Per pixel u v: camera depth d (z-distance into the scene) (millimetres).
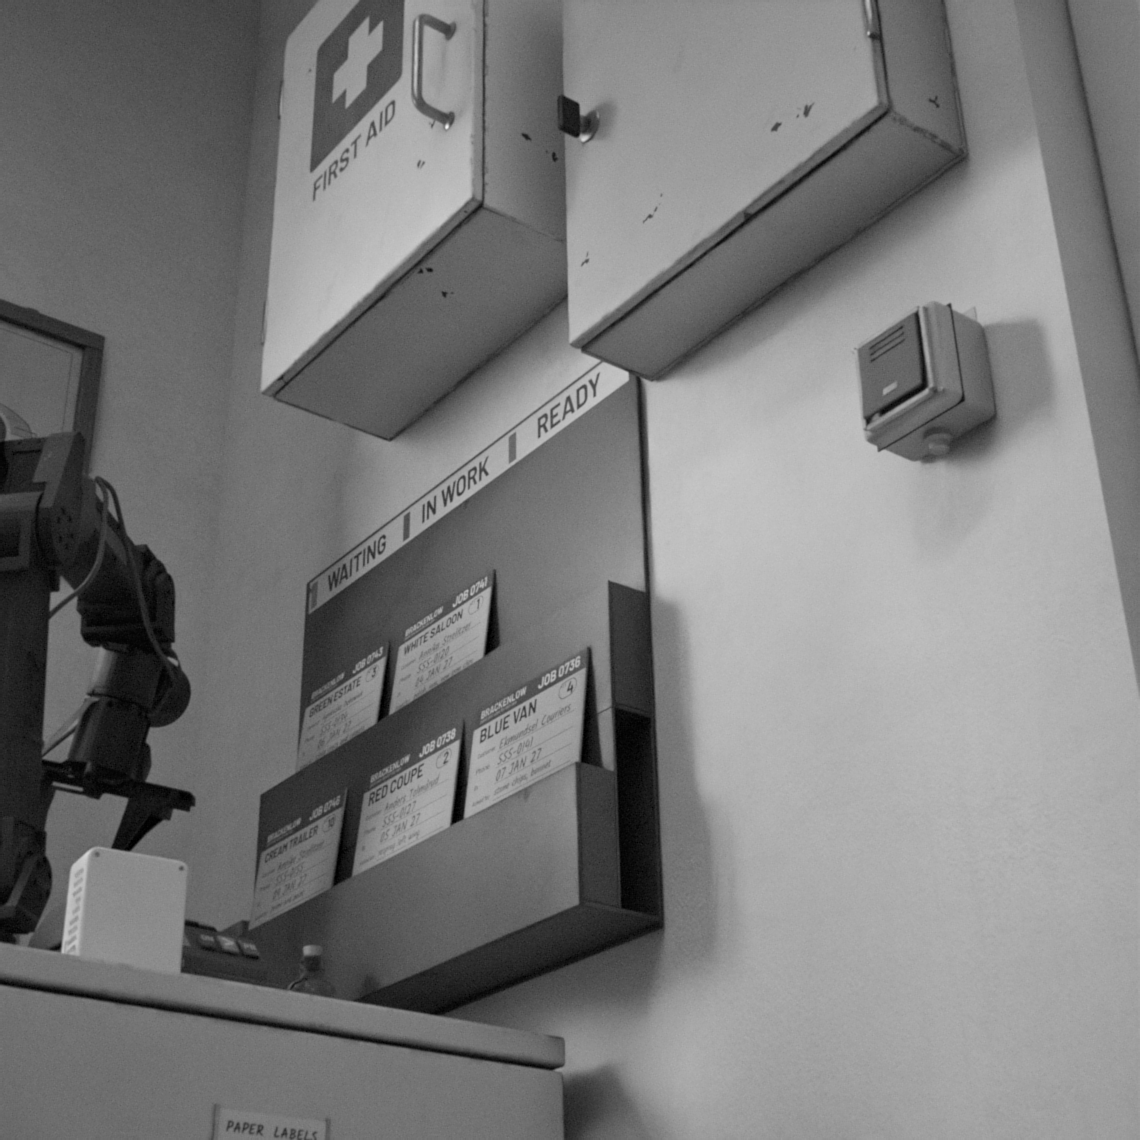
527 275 1612
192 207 2324
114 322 2179
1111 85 1249
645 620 1401
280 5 2485
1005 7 1271
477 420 1719
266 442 2110
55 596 1987
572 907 1259
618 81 1501
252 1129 1138
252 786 1891
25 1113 1058
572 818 1286
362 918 1483
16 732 1322
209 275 2297
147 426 2149
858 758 1184
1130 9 1255
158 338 2209
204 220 2327
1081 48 1283
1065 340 1138
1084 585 1071
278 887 1669
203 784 1990
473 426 1722
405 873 1448
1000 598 1122
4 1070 1060
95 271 2192
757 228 1322
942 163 1264
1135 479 1109
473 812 1432
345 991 1473
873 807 1161
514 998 1416
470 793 1448
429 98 1642
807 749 1225
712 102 1377
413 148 1640
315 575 1908
